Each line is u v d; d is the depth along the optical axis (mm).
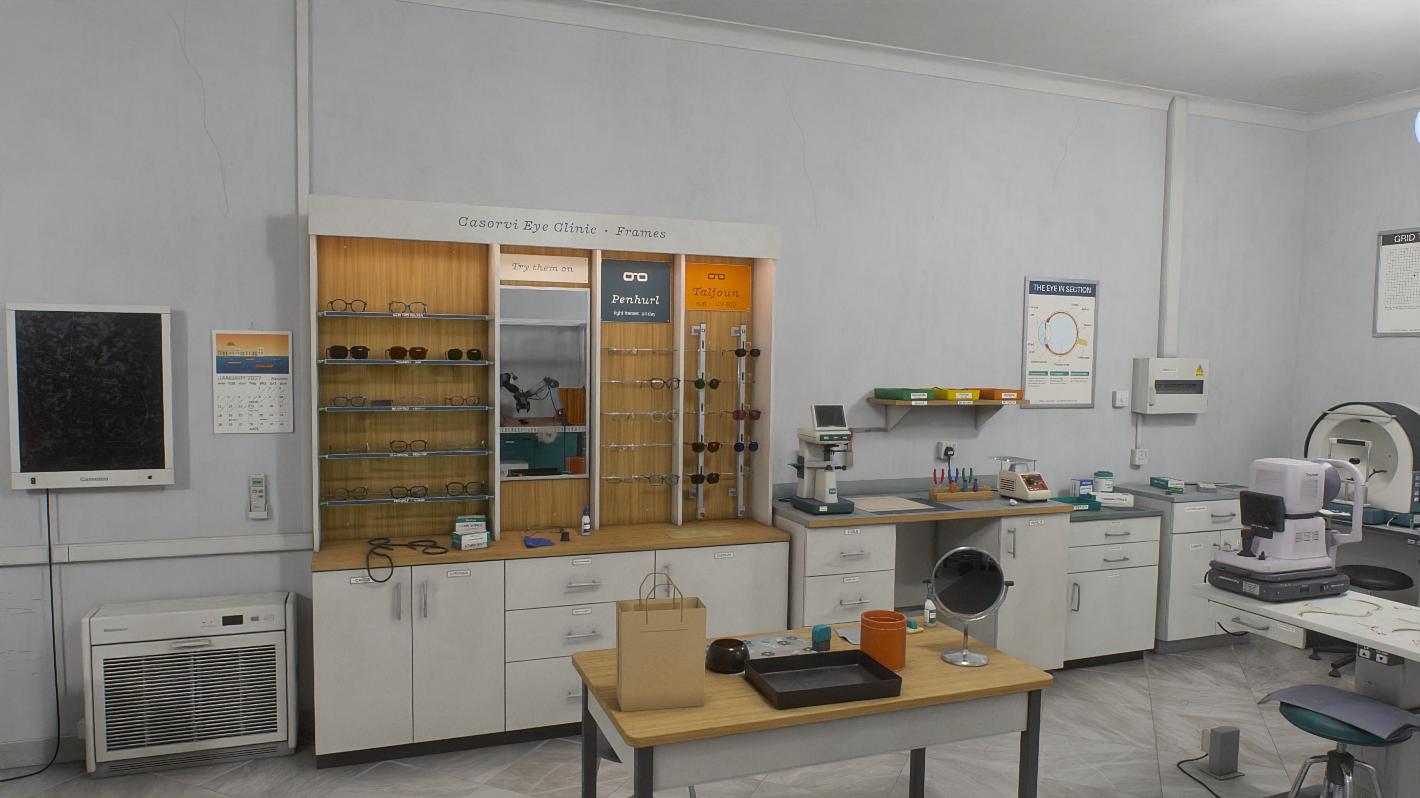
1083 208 4999
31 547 3345
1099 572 4620
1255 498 3217
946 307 4726
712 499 4291
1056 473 5053
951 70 4627
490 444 3847
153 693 3413
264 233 3585
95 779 3317
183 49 3443
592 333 4005
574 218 3716
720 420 4279
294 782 3331
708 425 4260
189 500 3553
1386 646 2672
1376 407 4789
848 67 4437
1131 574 4697
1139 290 5178
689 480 4244
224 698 3505
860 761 3586
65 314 3305
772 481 4440
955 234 4717
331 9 3615
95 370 3351
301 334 3634
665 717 2097
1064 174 4938
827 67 4398
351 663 3389
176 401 3515
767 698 2211
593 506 4019
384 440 3758
